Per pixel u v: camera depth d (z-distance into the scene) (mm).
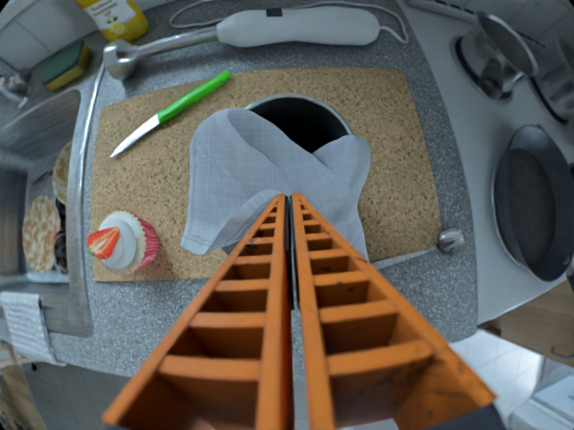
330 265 52
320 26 234
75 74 257
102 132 254
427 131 266
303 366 235
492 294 250
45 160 425
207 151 132
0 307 221
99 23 212
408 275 248
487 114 278
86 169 253
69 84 265
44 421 933
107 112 257
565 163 225
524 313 813
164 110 246
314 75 265
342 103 262
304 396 1071
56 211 396
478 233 258
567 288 566
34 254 391
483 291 250
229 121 127
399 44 281
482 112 278
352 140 136
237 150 122
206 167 135
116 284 239
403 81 268
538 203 253
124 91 265
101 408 1008
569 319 527
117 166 249
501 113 280
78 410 989
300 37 251
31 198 414
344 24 231
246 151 121
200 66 270
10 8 114
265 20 226
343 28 235
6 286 305
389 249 245
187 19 280
